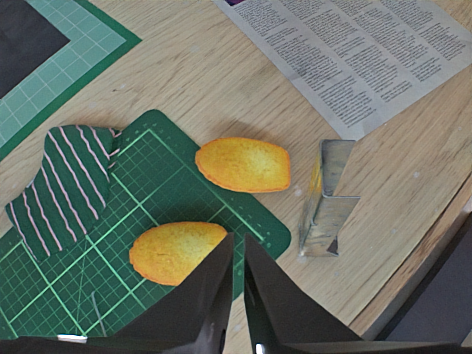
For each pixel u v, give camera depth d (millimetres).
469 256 832
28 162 337
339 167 204
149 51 383
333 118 334
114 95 362
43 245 289
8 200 322
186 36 388
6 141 349
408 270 274
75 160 321
